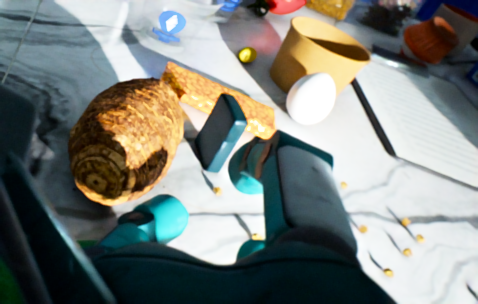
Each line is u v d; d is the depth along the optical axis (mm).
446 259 364
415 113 579
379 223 375
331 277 79
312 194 111
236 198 344
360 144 475
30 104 87
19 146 82
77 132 282
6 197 63
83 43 464
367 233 360
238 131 335
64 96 380
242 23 660
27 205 78
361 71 641
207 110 425
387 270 324
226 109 344
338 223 102
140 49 493
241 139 412
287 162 127
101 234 278
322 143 452
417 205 415
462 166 499
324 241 93
